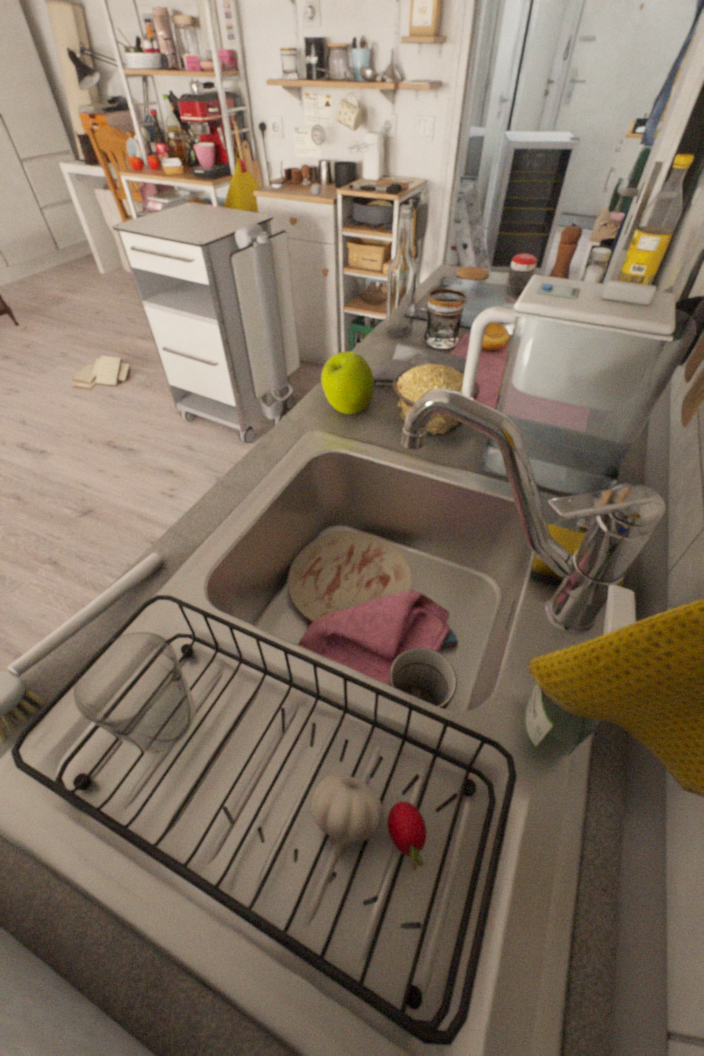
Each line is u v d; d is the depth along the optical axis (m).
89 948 0.340
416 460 0.723
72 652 0.503
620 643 0.237
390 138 2.201
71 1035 0.254
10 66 3.365
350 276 2.505
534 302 0.526
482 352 0.979
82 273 3.932
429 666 0.594
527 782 0.411
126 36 3.298
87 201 3.632
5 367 2.811
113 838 0.387
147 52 2.239
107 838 0.385
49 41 3.549
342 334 2.548
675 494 0.610
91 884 0.362
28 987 0.276
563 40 4.359
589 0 4.150
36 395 2.591
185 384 2.186
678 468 0.634
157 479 2.094
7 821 0.392
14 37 3.340
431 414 0.425
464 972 0.334
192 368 2.087
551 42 4.202
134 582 0.545
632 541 0.407
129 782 0.418
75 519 1.921
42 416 2.447
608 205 3.374
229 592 0.625
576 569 0.463
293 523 0.740
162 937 0.341
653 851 0.363
